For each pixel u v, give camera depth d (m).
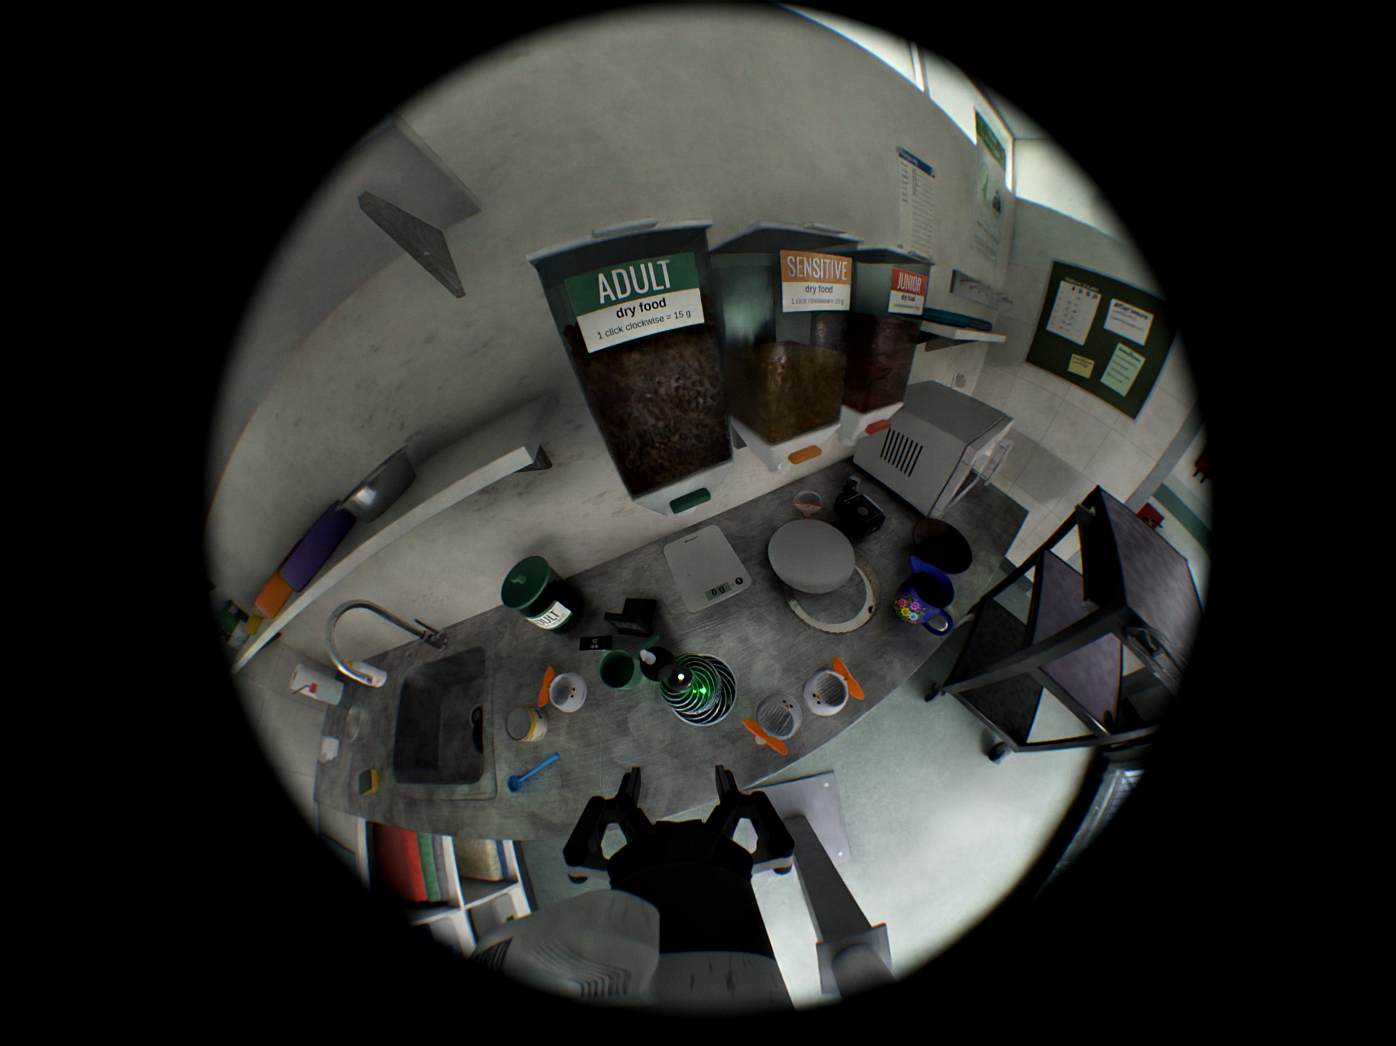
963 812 0.387
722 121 0.152
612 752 0.345
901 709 0.847
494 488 0.422
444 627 0.563
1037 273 0.370
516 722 0.337
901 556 0.541
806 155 0.210
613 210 0.225
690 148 0.182
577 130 0.116
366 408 0.207
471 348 0.265
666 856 0.069
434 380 0.259
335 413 0.170
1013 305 0.574
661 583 0.611
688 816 0.690
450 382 0.276
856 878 0.353
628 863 0.061
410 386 0.240
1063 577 0.480
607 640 0.504
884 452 0.663
